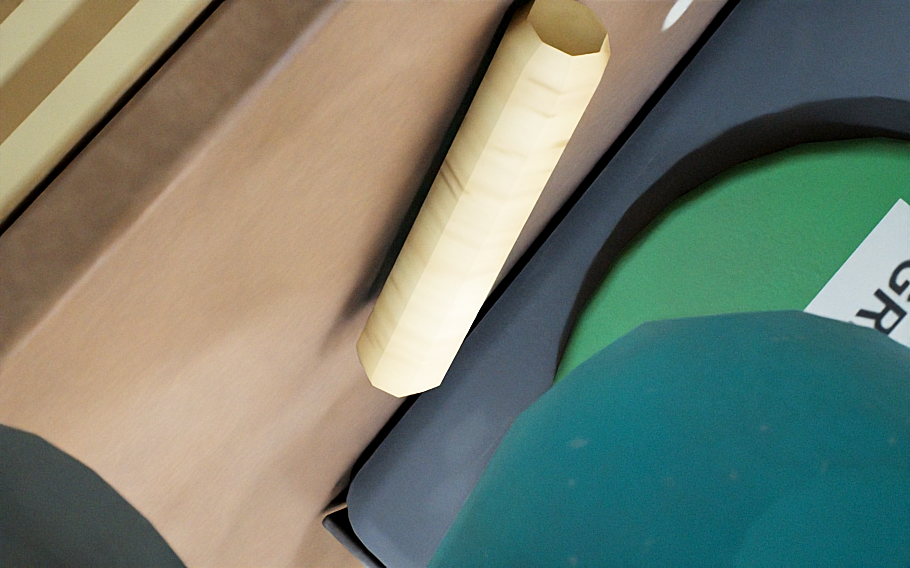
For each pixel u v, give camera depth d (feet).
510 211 0.603
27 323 0.485
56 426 0.537
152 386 0.571
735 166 0.737
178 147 0.487
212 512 0.700
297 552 0.831
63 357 0.509
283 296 0.602
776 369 0.299
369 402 0.756
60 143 0.492
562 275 0.765
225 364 0.604
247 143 0.503
